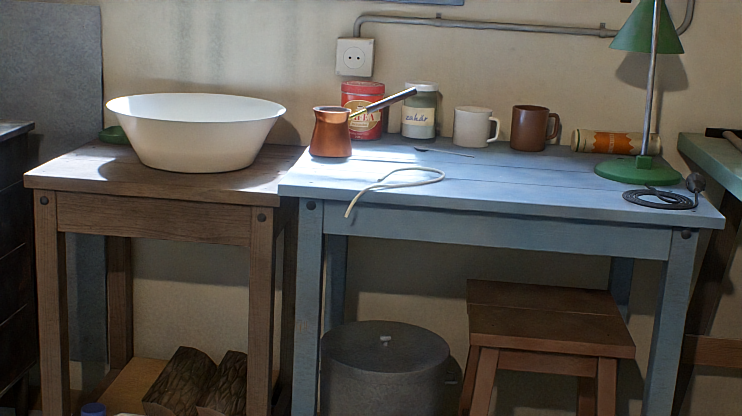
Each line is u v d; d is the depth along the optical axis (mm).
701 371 2286
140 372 2300
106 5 2183
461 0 2080
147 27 2188
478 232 1665
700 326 2127
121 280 2289
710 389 2296
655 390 1708
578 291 2044
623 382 2311
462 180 1741
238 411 2049
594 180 1805
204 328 2373
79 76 2202
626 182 1793
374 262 2288
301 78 2187
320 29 2154
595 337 1793
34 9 2170
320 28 2153
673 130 2143
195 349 2284
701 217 1584
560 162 1953
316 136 1872
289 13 2151
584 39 2108
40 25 2179
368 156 1905
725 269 2216
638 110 2138
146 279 2353
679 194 1706
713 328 2255
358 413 1921
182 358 2224
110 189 1797
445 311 2304
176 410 2018
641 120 2143
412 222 1671
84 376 2438
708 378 2289
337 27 2149
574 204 1611
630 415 2332
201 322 2370
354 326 2108
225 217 1810
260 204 1778
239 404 2072
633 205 1628
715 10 2067
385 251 2278
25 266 2164
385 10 2130
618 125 2151
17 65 2208
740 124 2126
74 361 2430
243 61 2189
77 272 2331
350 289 2311
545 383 2330
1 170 2009
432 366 1923
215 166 1878
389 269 2289
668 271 1649
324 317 2230
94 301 2348
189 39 2187
